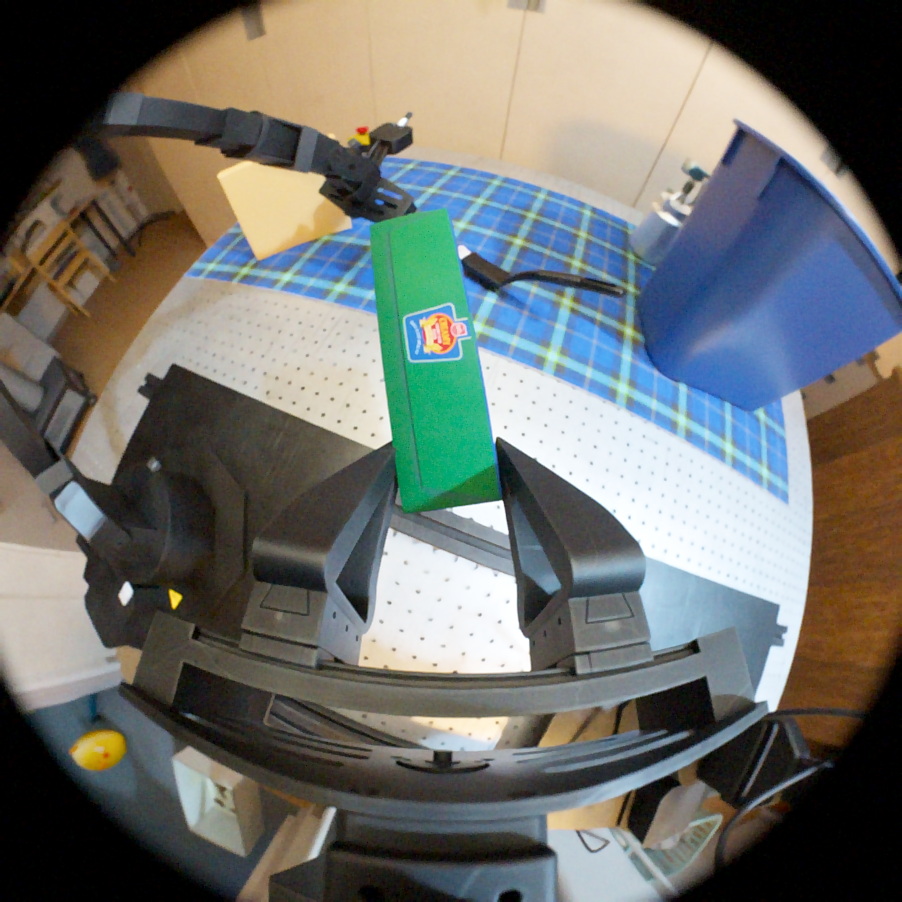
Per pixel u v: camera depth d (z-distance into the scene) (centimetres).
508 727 28.3
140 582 19.5
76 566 59.5
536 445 38.6
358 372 40.6
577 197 59.6
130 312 131.9
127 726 64.3
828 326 18.1
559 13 20.2
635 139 47.1
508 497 11.1
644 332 44.7
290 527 6.6
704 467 39.0
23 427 7.7
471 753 6.5
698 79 21.5
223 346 41.6
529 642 8.5
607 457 38.6
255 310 43.8
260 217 39.3
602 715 24.9
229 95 49.3
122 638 20.4
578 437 39.2
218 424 32.9
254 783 65.0
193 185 95.4
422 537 30.9
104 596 20.5
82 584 61.9
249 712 23.4
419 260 11.2
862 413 35.9
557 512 7.6
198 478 29.9
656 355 41.7
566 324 44.7
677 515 36.6
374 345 42.0
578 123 50.1
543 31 26.7
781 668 28.4
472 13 25.3
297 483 31.3
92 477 33.8
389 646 31.0
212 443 32.1
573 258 50.3
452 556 34.4
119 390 38.9
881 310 10.1
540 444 38.7
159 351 41.4
